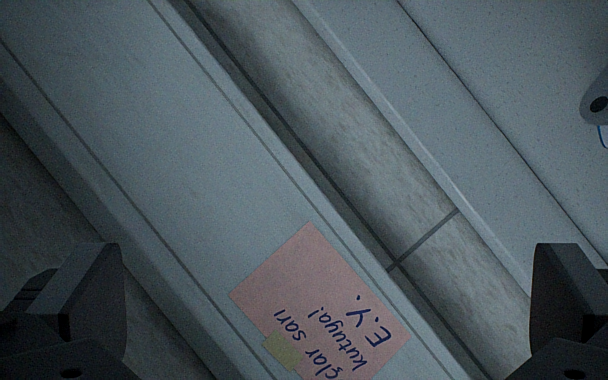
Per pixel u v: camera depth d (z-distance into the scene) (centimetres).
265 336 55.2
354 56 66.0
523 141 67.9
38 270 56.7
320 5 66.1
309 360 55.8
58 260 57.2
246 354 54.6
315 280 57.2
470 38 65.6
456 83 68.4
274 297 56.0
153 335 58.0
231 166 57.2
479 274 67.1
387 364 57.5
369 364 57.0
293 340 55.7
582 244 68.7
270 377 54.8
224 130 57.7
